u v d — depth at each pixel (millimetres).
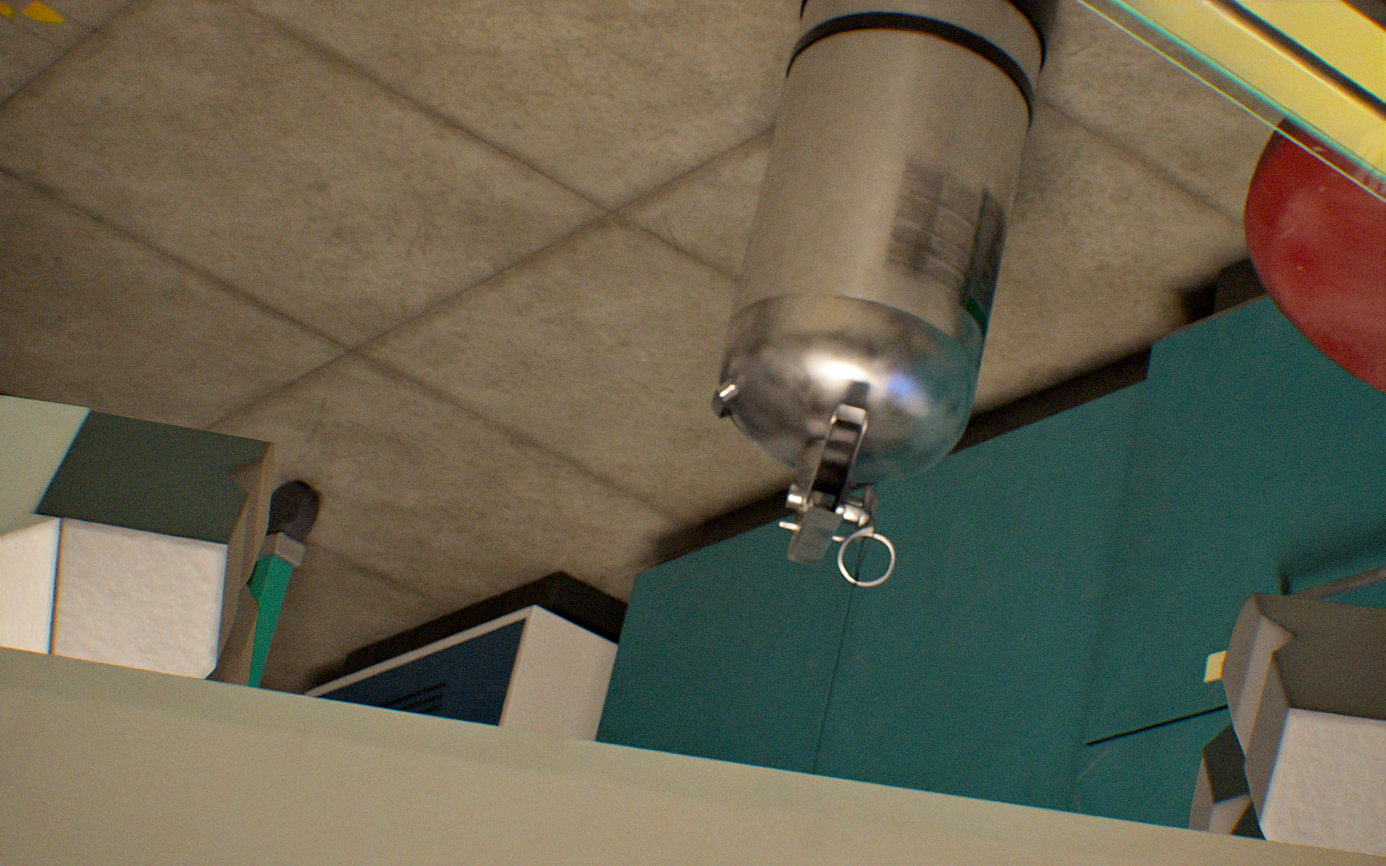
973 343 2338
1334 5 849
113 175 3079
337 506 3639
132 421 172
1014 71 2416
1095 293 2895
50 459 166
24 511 159
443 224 3032
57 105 2984
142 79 2912
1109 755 2548
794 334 2289
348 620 3924
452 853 116
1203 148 2656
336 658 4041
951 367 2307
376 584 3809
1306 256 1506
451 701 3666
